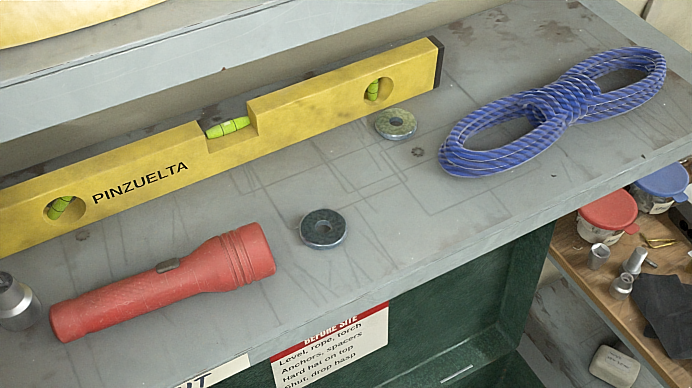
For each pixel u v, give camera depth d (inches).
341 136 24.48
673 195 43.59
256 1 10.97
